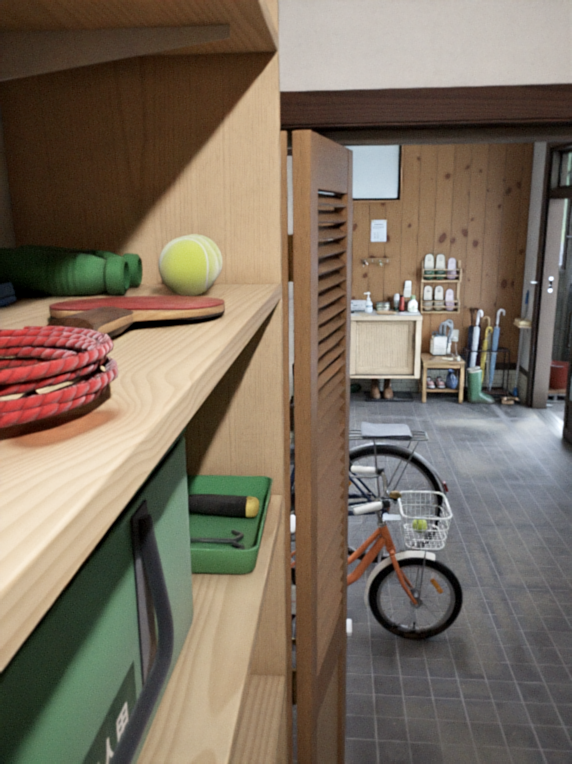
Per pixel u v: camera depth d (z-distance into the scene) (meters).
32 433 0.266
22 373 0.254
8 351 0.351
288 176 4.788
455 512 4.155
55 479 0.219
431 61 1.098
